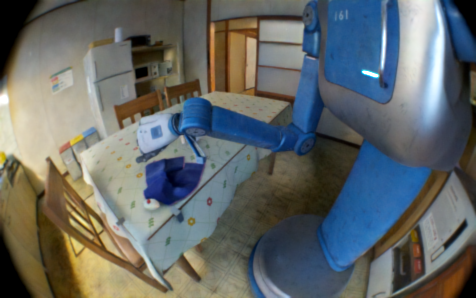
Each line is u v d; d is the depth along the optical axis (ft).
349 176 1.754
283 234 2.464
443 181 1.020
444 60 0.166
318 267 1.902
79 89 4.058
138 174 1.568
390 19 0.311
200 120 1.186
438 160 0.461
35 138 2.336
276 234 2.469
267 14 5.722
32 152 2.227
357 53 0.600
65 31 1.983
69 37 2.373
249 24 9.575
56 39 1.753
